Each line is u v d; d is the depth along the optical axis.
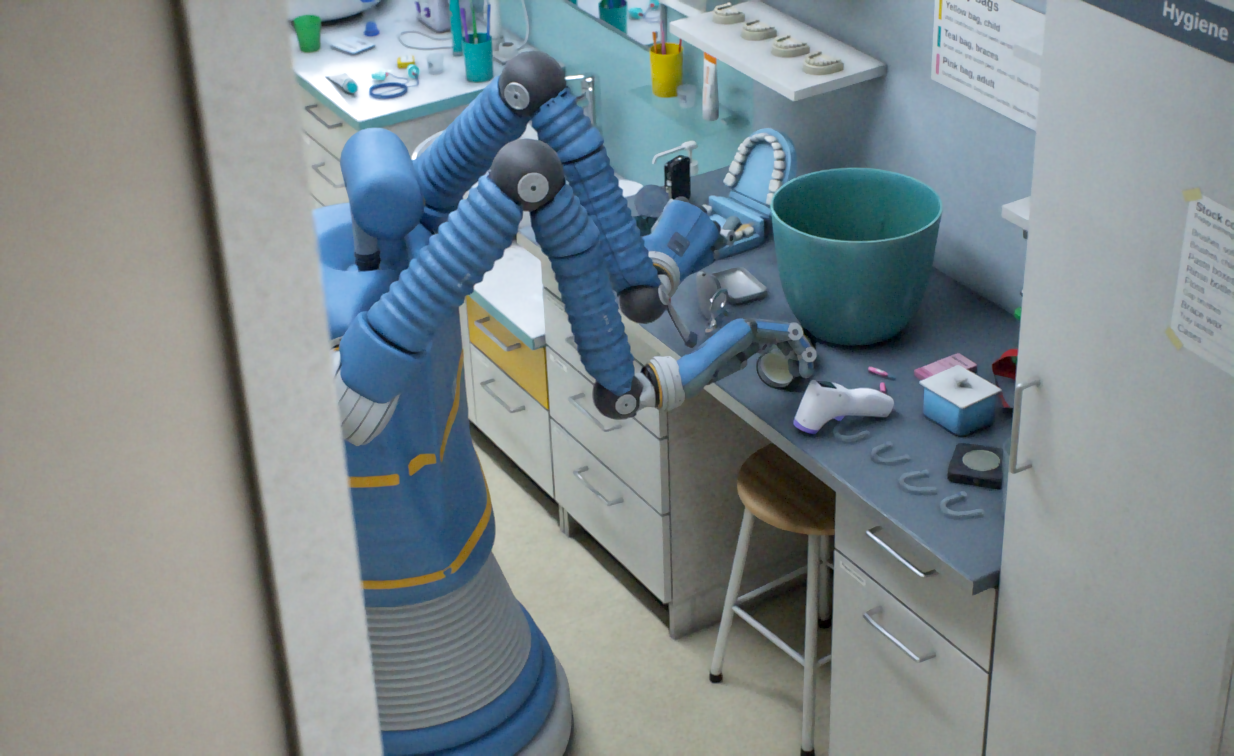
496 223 2.986
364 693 1.403
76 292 1.168
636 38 4.512
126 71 1.124
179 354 1.222
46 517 1.223
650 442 3.893
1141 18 2.392
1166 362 2.540
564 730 3.761
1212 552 2.574
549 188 2.979
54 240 1.146
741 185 3.991
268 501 1.287
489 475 4.665
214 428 1.259
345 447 3.256
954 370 3.373
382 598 3.424
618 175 4.809
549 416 4.286
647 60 4.526
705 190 4.136
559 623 4.186
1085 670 2.889
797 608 4.199
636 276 3.372
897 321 3.535
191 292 1.208
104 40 1.110
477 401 4.609
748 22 3.893
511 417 4.462
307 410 1.272
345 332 3.145
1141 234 2.508
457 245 3.000
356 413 3.069
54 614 1.257
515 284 4.365
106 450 1.225
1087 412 2.707
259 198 1.187
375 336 3.041
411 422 3.282
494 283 4.372
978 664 3.137
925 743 3.339
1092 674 2.877
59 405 1.194
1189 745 2.735
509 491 4.606
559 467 4.314
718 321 3.575
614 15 4.567
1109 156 2.516
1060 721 2.982
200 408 1.247
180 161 1.166
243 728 1.378
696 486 3.961
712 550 4.066
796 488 3.692
